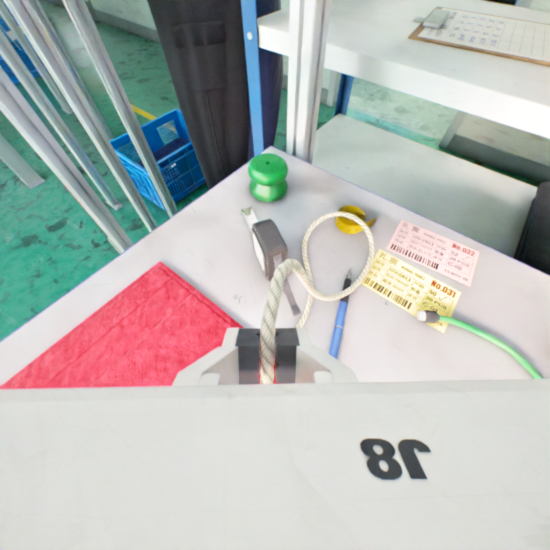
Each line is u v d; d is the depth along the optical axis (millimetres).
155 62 2623
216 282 324
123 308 299
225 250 352
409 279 330
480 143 1723
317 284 325
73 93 801
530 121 360
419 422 58
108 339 279
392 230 376
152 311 298
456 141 1798
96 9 3196
